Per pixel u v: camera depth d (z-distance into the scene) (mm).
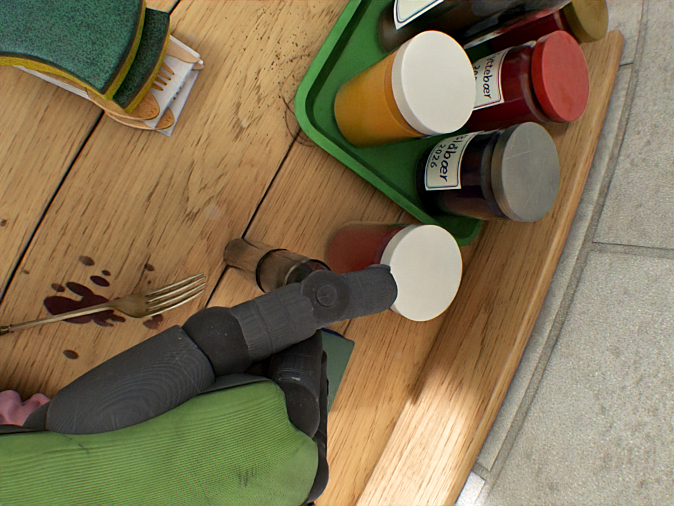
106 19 192
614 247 337
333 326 368
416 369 427
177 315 297
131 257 277
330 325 366
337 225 359
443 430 368
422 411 400
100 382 81
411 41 245
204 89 289
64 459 67
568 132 412
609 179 371
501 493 312
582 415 291
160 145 279
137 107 254
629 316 296
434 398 396
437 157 358
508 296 382
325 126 339
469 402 361
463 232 419
